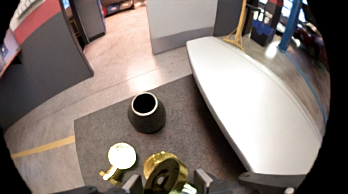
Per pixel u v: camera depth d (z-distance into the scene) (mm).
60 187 605
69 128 1080
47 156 808
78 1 1487
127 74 1528
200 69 211
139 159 232
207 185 61
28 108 1147
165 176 86
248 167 99
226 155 220
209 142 245
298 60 1691
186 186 81
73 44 1101
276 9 1303
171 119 287
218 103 162
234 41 1837
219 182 53
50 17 694
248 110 143
